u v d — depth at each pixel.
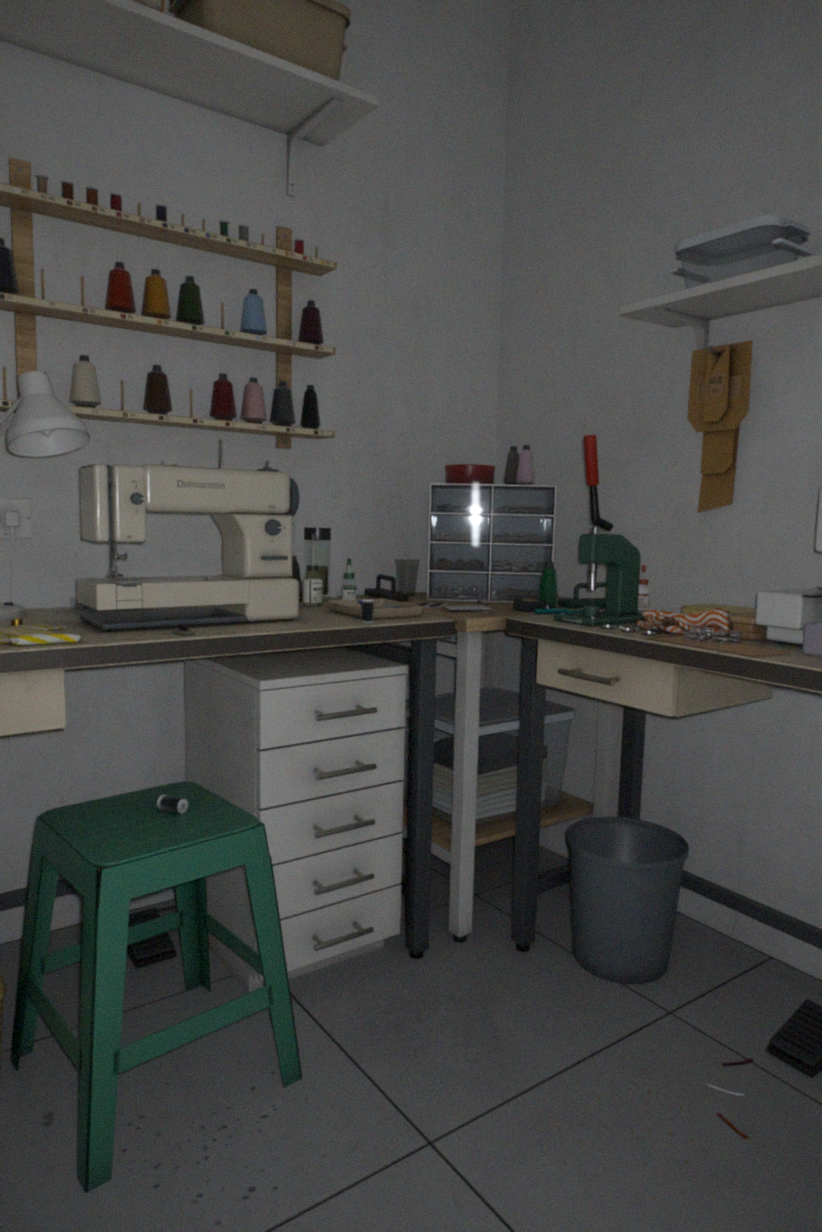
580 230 2.154
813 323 1.660
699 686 1.467
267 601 1.547
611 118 2.052
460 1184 1.171
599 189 2.095
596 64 2.082
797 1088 1.388
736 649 1.341
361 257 2.127
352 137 2.073
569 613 1.713
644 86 1.966
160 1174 1.177
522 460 2.139
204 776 1.755
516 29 2.309
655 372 1.983
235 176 1.907
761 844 1.816
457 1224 1.104
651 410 1.998
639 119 1.982
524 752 1.755
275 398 1.962
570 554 2.244
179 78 1.723
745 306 1.726
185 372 1.889
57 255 1.703
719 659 1.316
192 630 1.430
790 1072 1.428
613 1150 1.241
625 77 2.010
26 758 1.779
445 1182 1.174
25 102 1.638
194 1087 1.357
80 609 1.636
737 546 1.827
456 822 1.811
